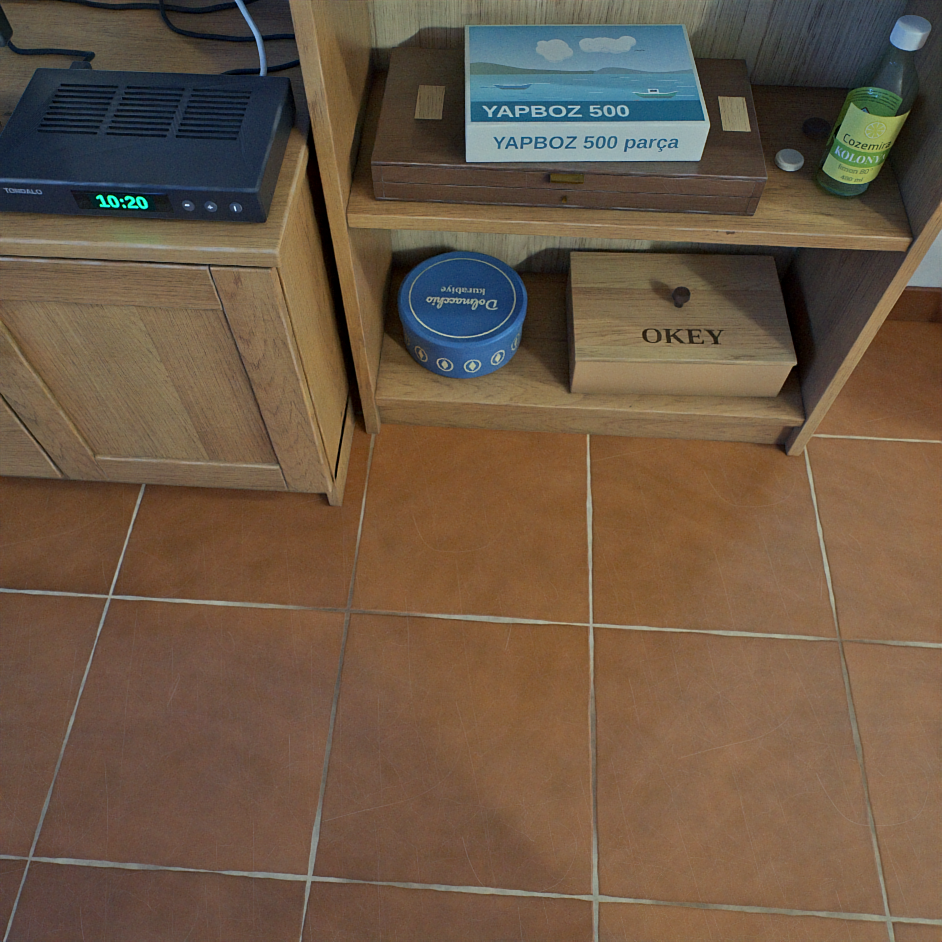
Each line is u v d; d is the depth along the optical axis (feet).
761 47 3.317
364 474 4.120
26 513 4.008
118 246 2.559
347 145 3.015
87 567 3.860
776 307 3.931
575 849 3.237
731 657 3.635
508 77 2.942
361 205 3.070
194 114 2.666
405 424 4.268
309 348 3.164
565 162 2.931
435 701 3.536
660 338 3.832
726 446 4.204
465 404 3.999
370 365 3.828
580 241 4.231
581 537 3.939
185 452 3.600
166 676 3.593
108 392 3.255
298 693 3.554
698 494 4.060
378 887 3.169
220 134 2.598
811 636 3.684
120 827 3.279
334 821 3.290
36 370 3.162
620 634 3.690
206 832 3.270
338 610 3.749
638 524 3.974
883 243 3.006
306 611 3.747
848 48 3.298
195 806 3.319
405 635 3.688
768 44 3.305
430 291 4.010
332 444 3.711
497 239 4.255
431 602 3.769
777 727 3.479
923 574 3.839
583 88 2.909
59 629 3.704
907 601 3.770
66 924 3.105
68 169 2.514
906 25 2.610
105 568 3.858
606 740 3.452
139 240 2.560
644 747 3.437
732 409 3.960
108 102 2.682
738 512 4.008
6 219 2.609
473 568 3.856
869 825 3.281
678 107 2.854
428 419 4.217
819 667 3.611
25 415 3.395
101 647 3.661
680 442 4.217
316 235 3.180
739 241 3.040
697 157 2.920
